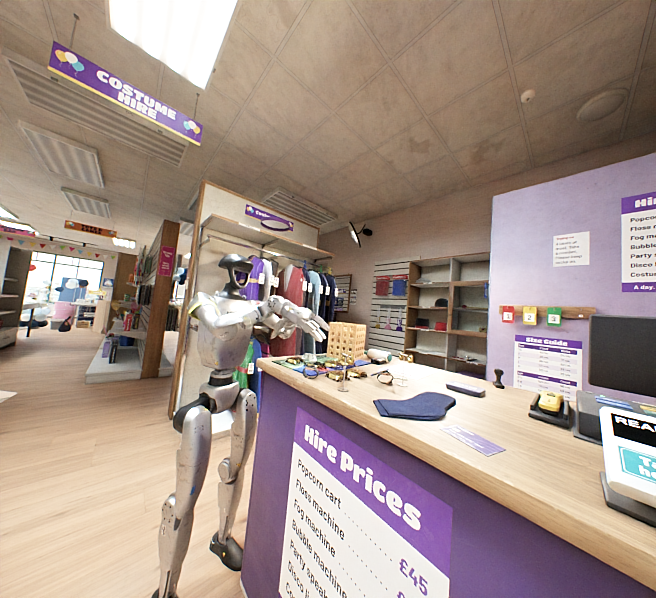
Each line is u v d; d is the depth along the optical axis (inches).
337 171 113.45
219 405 34.63
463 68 62.86
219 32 57.22
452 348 108.94
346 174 115.22
